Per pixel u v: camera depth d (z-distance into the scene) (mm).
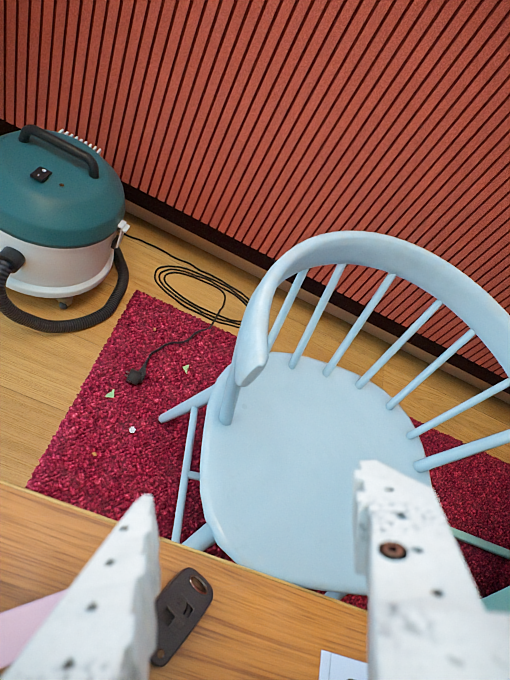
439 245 1253
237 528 642
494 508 1496
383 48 937
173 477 1101
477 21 866
